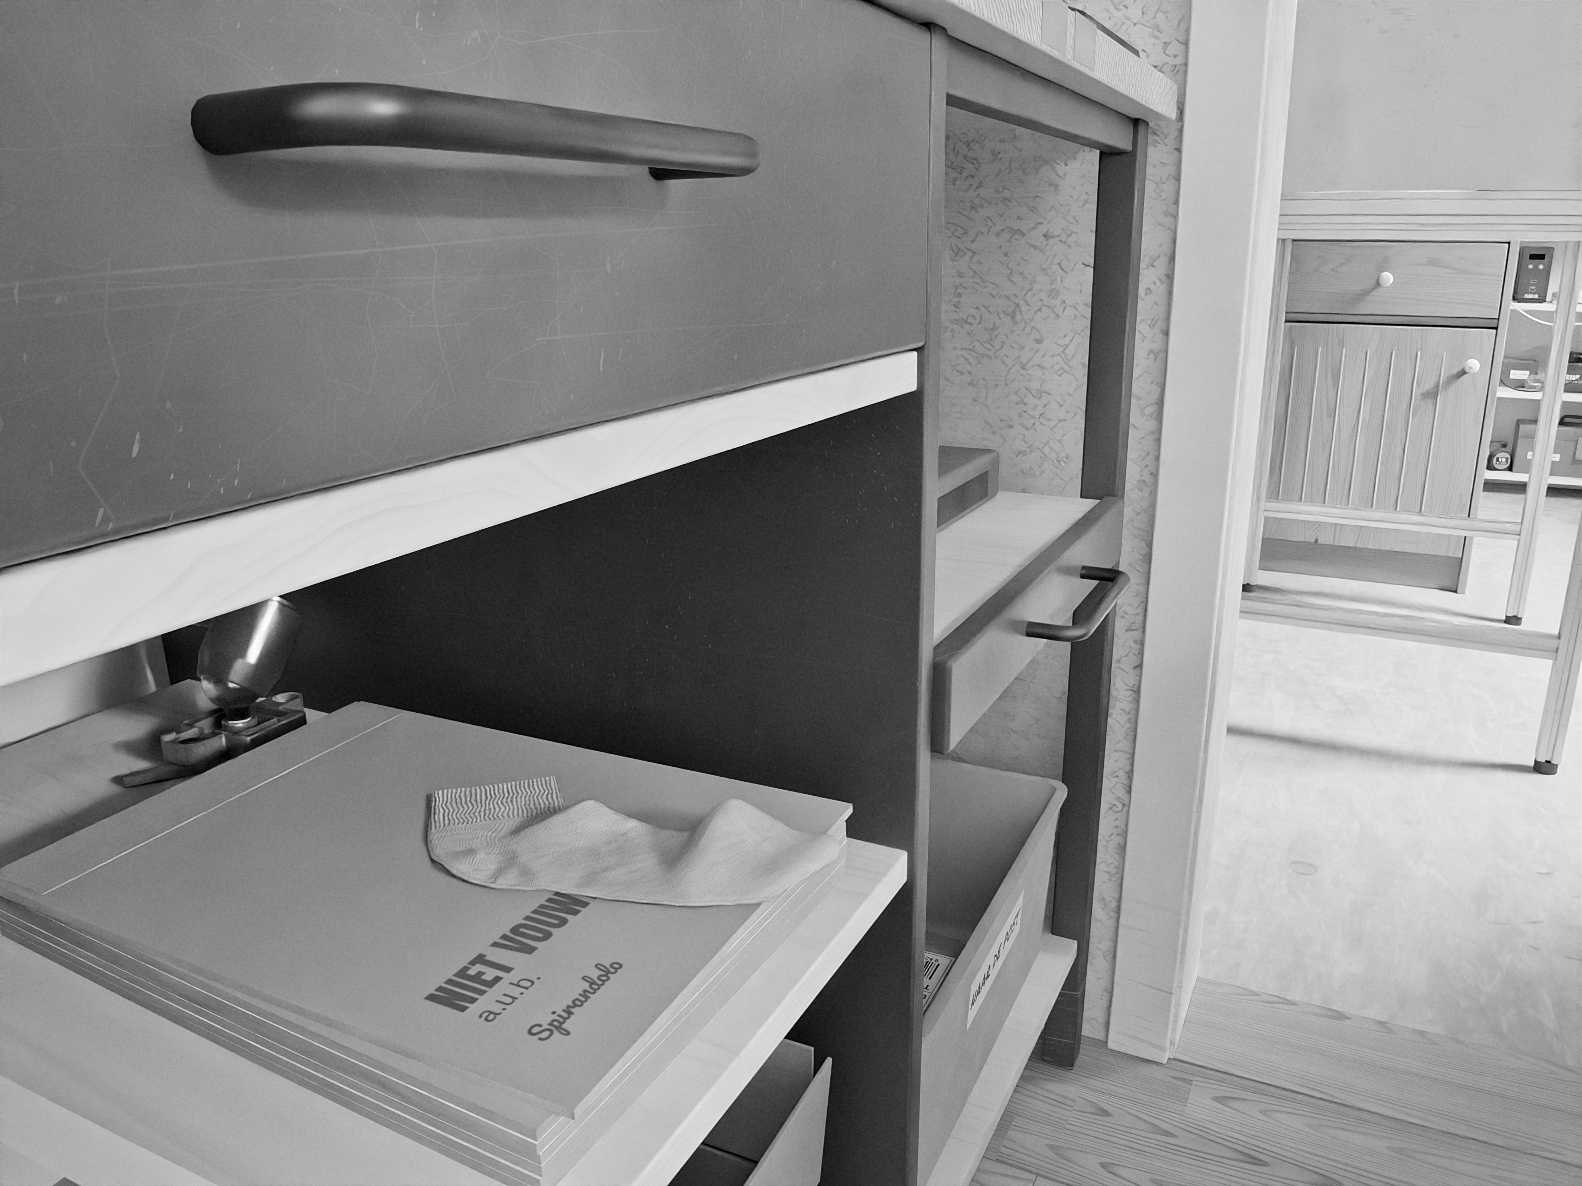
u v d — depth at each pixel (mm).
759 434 397
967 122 898
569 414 295
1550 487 3719
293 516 228
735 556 596
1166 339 956
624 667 651
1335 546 2722
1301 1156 1008
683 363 340
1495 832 1556
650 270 319
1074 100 707
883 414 537
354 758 630
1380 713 1958
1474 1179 973
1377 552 2683
